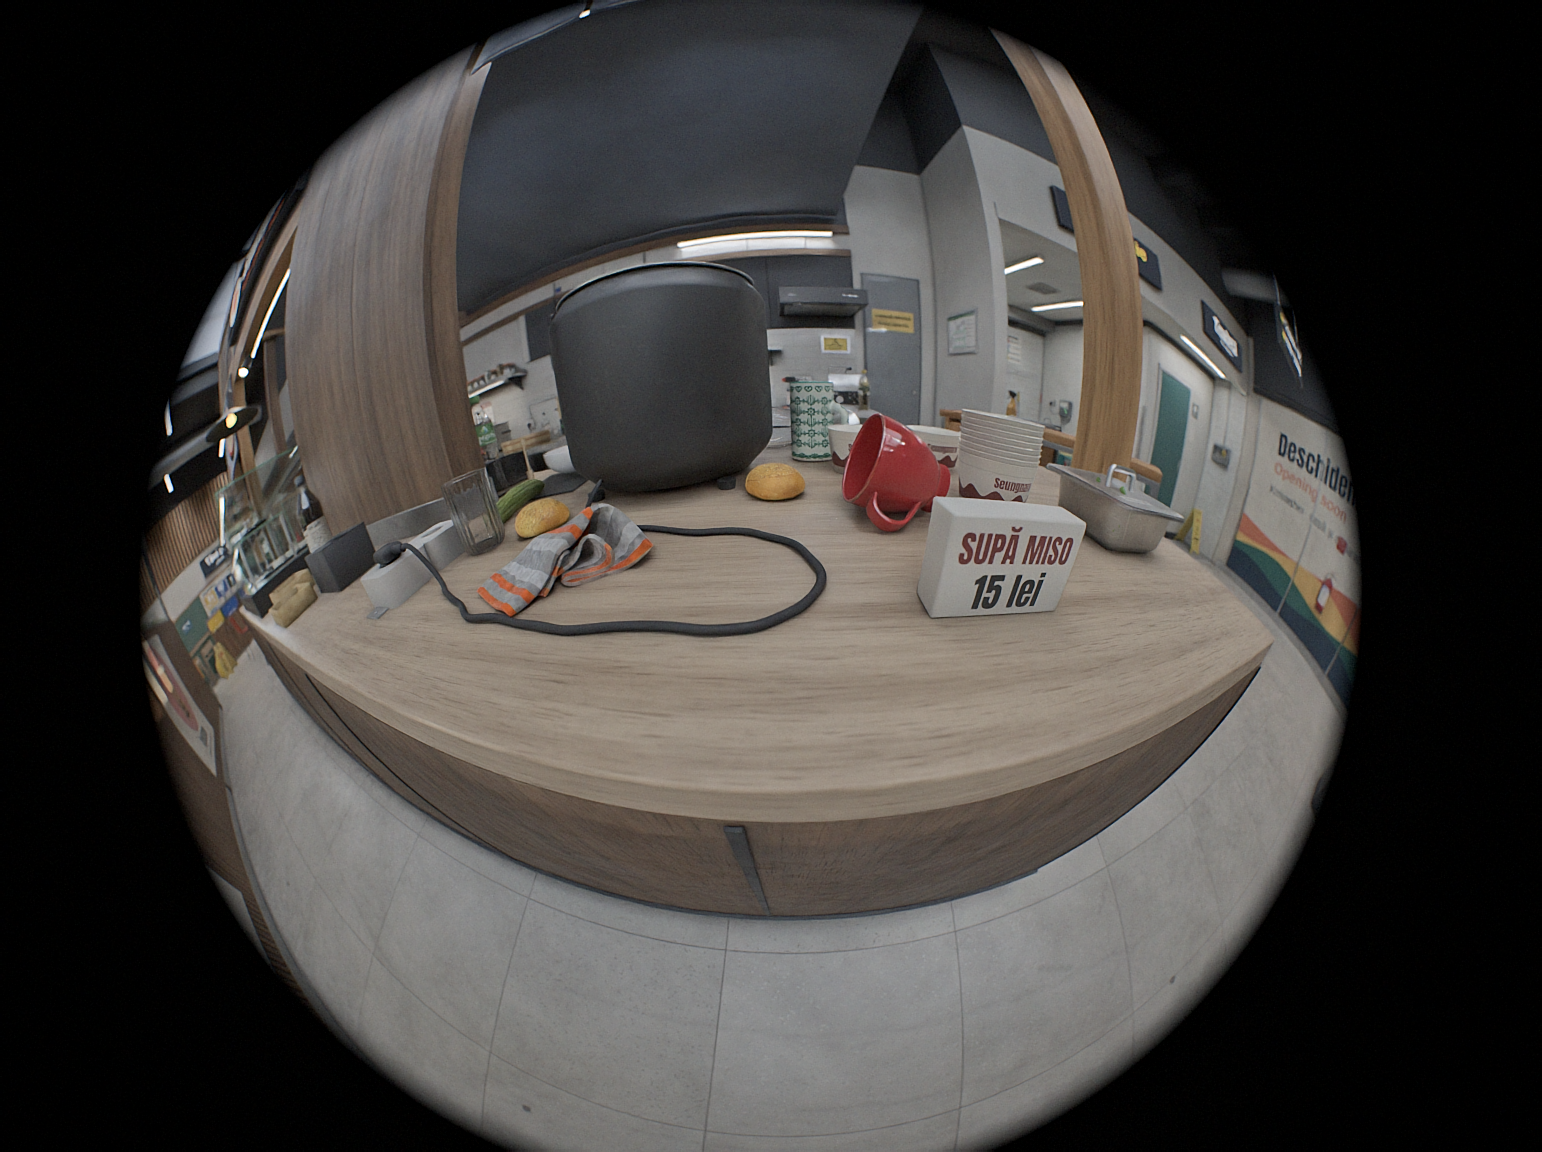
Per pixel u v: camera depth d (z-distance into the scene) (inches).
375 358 11.86
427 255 8.57
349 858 16.44
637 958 19.98
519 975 14.86
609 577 10.61
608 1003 14.80
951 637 7.10
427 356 12.88
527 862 22.10
